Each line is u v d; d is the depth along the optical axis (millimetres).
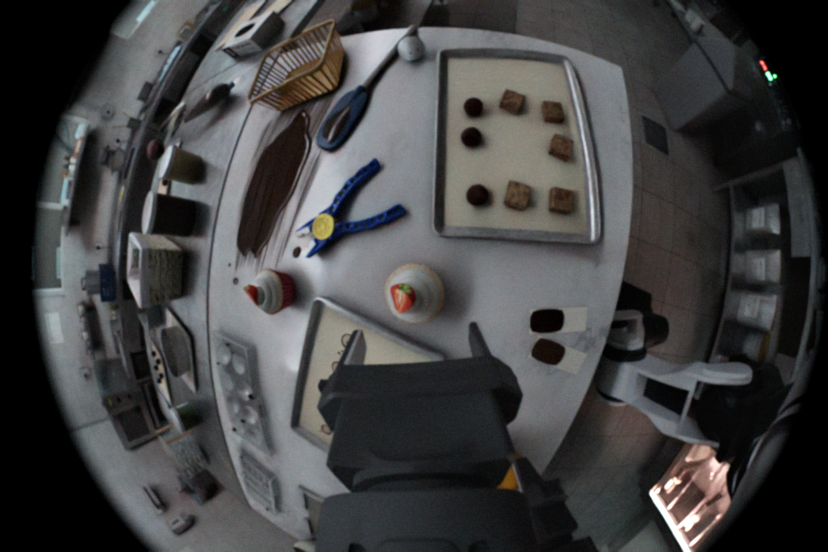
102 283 657
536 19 1055
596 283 260
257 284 286
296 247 336
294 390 324
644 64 894
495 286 285
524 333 278
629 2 810
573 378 264
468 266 291
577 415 1056
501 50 263
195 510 580
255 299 274
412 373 123
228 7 759
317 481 348
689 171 882
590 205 256
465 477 71
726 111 435
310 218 333
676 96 713
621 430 985
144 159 835
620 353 475
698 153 846
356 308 319
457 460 74
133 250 342
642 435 941
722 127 592
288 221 342
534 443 272
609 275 256
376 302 313
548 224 268
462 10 1158
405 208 305
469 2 1145
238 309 371
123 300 817
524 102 270
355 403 106
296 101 325
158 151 461
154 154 448
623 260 251
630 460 944
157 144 441
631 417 975
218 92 351
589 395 1047
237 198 372
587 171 256
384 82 312
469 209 286
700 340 867
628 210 249
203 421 443
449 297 295
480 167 283
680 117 765
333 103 329
